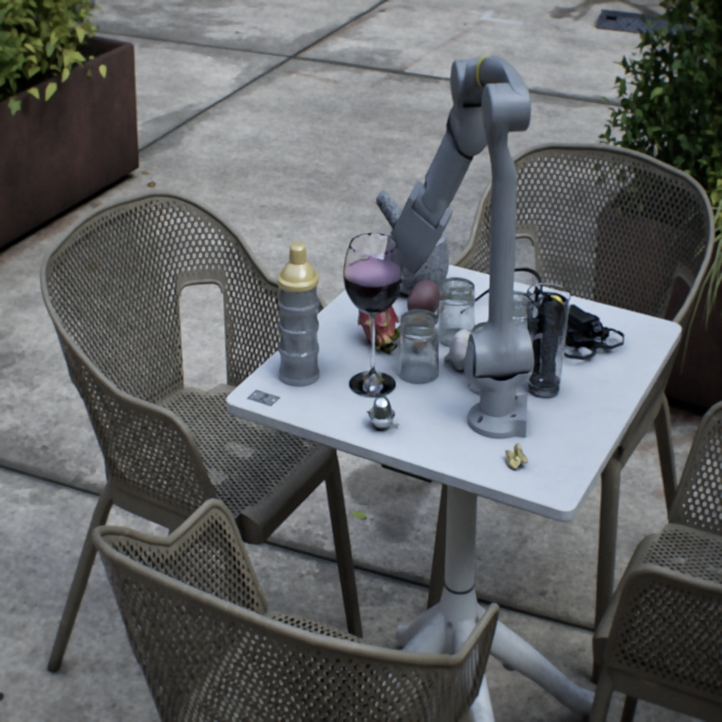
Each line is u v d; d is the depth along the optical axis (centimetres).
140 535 231.4
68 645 331.6
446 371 268.3
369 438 247.8
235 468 302.1
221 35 758.9
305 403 257.7
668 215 339.8
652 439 413.2
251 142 619.0
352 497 386.6
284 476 299.4
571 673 325.6
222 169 591.5
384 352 274.5
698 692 242.9
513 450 244.9
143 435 312.5
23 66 537.3
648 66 414.3
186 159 601.2
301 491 300.3
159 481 297.1
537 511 232.0
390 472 397.3
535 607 346.4
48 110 526.3
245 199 564.0
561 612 344.8
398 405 257.5
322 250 523.2
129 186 575.2
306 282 257.4
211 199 563.8
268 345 326.0
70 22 533.1
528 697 318.6
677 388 425.2
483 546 367.9
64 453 403.3
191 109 656.0
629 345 278.0
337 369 268.6
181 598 197.8
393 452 244.0
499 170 236.6
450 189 262.0
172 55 728.0
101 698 316.2
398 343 277.6
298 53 732.5
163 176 584.6
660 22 774.9
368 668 193.2
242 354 330.4
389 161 600.8
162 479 286.4
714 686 241.3
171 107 658.4
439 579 338.9
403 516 379.2
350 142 619.9
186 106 659.6
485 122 235.1
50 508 379.8
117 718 310.8
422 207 263.5
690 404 430.6
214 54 729.4
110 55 554.3
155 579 199.0
